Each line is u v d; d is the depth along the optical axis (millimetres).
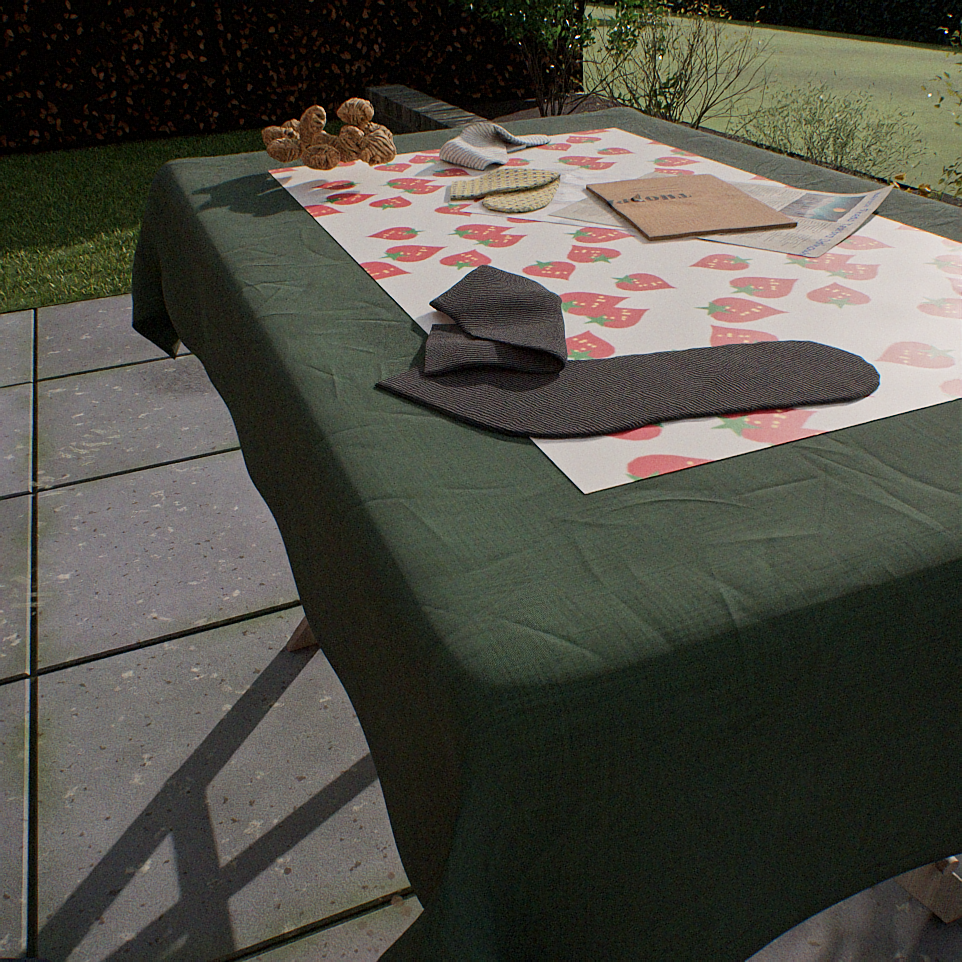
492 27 5615
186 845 1185
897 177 2086
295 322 724
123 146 5036
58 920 1101
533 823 408
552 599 421
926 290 742
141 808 1238
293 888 1126
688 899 461
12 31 4724
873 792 488
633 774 402
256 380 734
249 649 1502
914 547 443
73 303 2938
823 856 504
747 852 470
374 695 566
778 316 707
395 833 573
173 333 1414
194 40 5037
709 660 396
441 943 371
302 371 643
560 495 502
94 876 1151
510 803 393
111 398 2330
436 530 471
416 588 432
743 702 409
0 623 1581
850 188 1005
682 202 968
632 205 967
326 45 5289
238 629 1546
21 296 2992
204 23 5009
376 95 5216
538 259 845
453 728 372
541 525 478
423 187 1088
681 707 395
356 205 1030
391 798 578
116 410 2270
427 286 794
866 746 464
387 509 488
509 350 641
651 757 401
